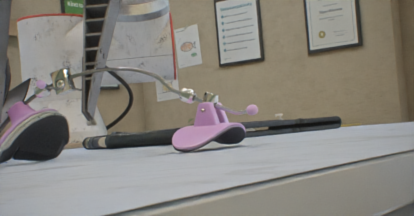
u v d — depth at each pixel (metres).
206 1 4.613
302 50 4.204
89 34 0.498
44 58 1.129
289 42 4.254
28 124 0.460
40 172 0.317
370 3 3.951
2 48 0.515
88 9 0.509
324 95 4.124
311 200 0.182
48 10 4.302
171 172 0.225
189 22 4.699
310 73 4.175
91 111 0.484
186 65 4.718
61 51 1.130
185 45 4.720
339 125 0.881
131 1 1.112
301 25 4.205
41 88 0.452
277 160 0.244
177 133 0.420
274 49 4.317
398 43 3.930
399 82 3.889
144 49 1.136
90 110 0.482
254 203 0.159
